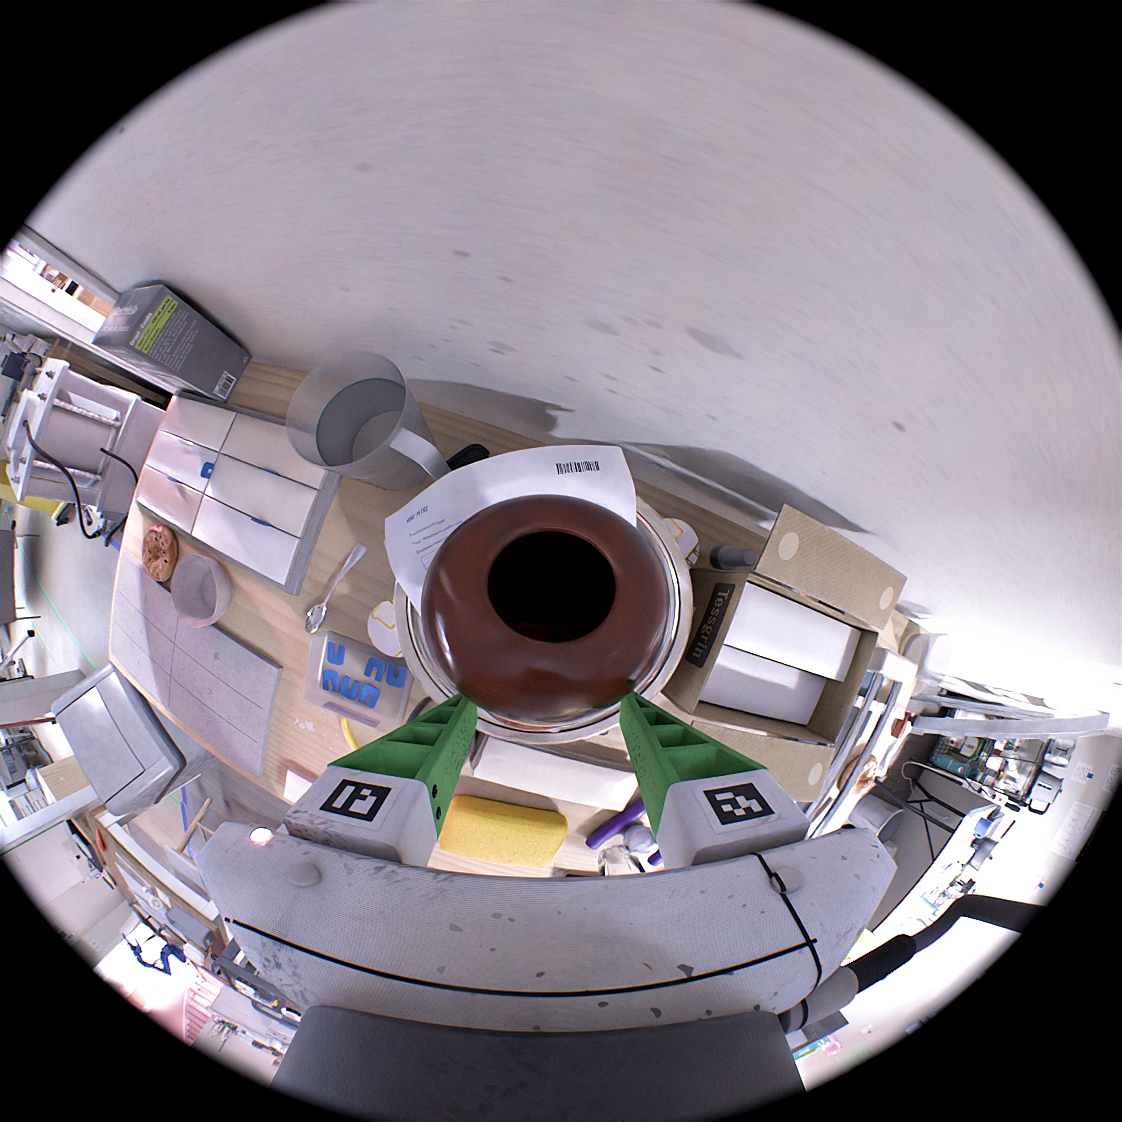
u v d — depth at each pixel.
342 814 0.057
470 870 0.397
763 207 0.079
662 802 0.074
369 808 0.061
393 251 0.172
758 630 0.302
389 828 0.056
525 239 0.145
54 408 0.378
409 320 0.261
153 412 0.792
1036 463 0.078
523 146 0.083
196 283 0.213
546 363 0.275
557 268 0.163
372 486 0.407
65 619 1.086
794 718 0.330
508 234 0.144
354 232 0.154
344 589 0.402
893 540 0.284
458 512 0.293
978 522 0.164
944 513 0.189
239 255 0.173
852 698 0.286
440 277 0.195
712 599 0.324
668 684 0.333
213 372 0.346
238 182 0.088
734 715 0.311
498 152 0.088
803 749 0.272
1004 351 0.054
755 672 0.329
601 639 0.090
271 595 0.398
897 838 1.138
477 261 0.172
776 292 0.120
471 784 0.402
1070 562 0.087
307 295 0.240
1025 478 0.094
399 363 0.358
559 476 0.293
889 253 0.064
